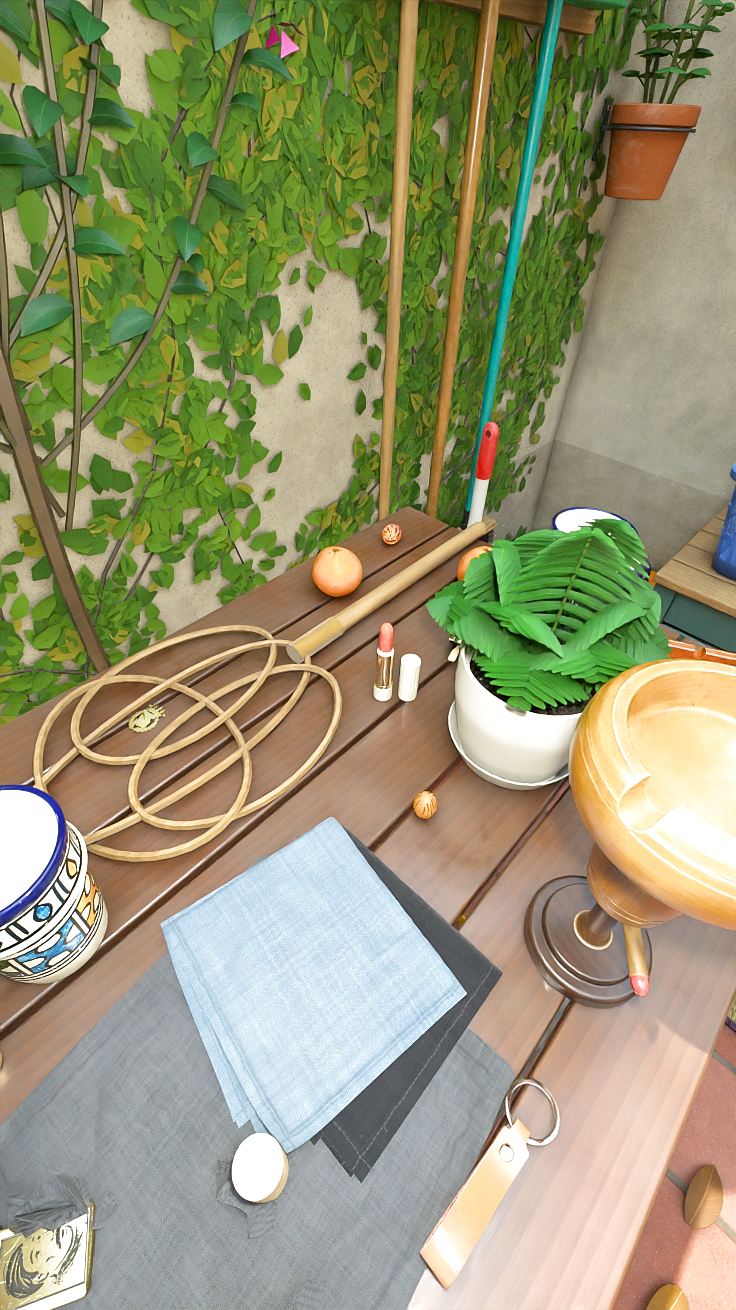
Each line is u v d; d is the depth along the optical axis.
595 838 0.236
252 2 0.524
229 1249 0.270
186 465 0.802
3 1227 0.273
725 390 1.304
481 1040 0.334
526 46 0.875
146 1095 0.311
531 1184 0.290
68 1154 0.292
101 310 0.627
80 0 0.499
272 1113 0.297
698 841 0.199
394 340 0.896
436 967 0.353
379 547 0.719
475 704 0.413
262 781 0.461
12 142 0.464
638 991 0.282
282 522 1.007
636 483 1.551
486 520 1.451
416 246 0.908
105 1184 0.284
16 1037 0.330
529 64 0.897
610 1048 0.334
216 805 0.444
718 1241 0.780
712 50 1.057
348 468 1.063
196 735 0.480
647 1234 0.783
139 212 0.607
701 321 1.272
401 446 1.137
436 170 0.863
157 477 0.780
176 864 0.408
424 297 0.979
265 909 0.376
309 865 0.399
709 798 0.236
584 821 0.242
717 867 0.196
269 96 0.642
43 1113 0.304
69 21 0.449
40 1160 0.289
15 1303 0.253
